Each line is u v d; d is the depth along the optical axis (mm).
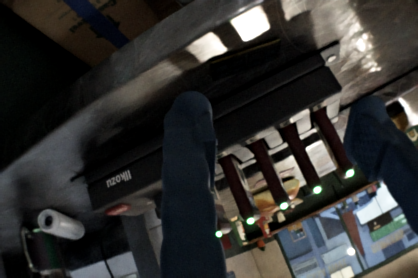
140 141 351
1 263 463
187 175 107
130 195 339
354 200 4365
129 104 278
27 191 355
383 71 435
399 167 120
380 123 146
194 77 279
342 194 4584
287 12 241
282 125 314
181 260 74
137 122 311
